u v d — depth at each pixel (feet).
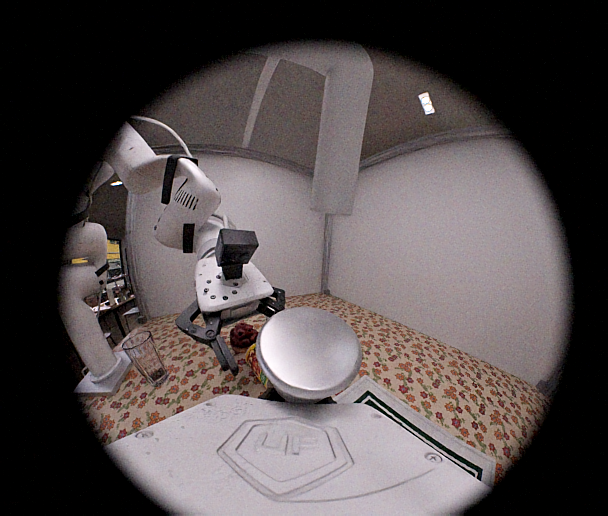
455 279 1.077
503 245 0.479
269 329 0.198
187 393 0.526
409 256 1.577
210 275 0.414
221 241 0.311
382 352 1.203
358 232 2.276
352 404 0.196
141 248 0.898
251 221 1.960
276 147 3.345
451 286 1.134
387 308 2.032
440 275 1.243
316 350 0.182
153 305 1.243
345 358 0.178
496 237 0.530
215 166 1.175
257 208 1.929
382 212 1.760
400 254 1.691
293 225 2.454
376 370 0.971
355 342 0.208
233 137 2.245
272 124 2.079
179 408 0.403
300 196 2.296
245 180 1.590
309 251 2.878
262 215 2.032
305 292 3.161
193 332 0.304
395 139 2.237
